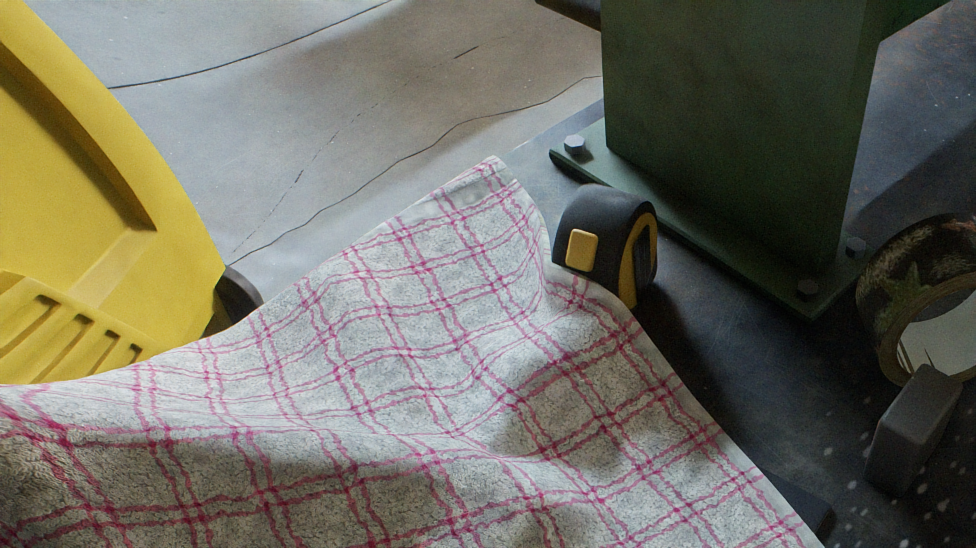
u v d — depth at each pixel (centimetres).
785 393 55.6
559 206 61.0
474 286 55.5
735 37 49.7
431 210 58.3
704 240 60.1
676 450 51.1
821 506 51.1
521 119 201.8
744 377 55.8
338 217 177.7
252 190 178.7
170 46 198.3
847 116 49.6
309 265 169.8
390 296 53.2
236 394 45.9
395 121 196.1
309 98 197.2
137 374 42.2
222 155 183.0
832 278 60.2
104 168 114.6
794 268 60.1
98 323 112.7
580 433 50.0
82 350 110.9
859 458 53.9
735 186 58.5
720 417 53.9
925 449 50.0
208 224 171.9
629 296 54.0
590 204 50.3
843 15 44.6
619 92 58.7
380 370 49.0
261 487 39.1
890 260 50.9
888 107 73.2
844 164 53.1
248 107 192.5
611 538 47.5
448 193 59.3
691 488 49.8
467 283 55.5
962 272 48.6
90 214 113.7
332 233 175.1
